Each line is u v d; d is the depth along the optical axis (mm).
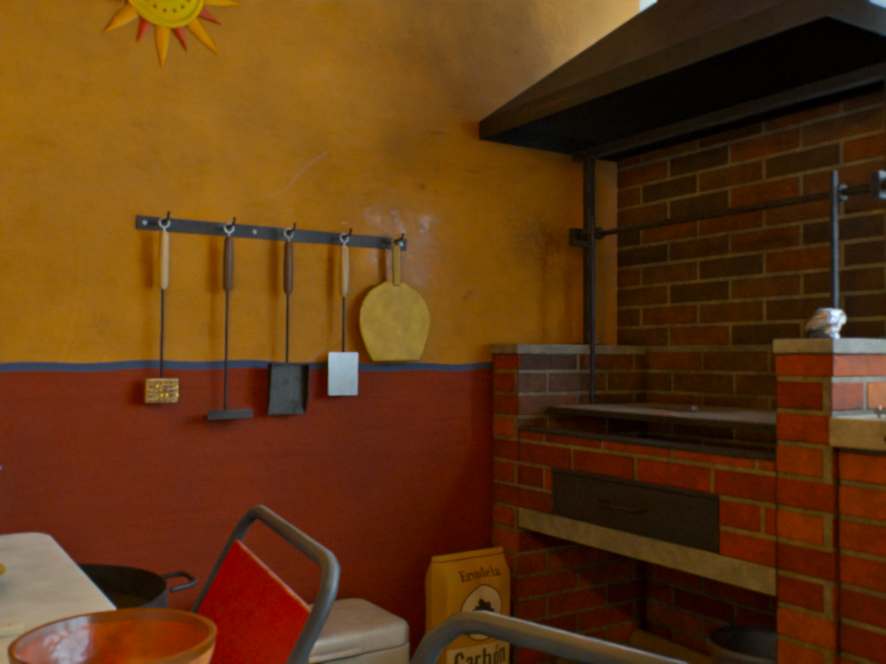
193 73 2337
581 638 674
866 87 2473
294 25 2495
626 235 3074
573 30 3057
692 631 2794
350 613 2351
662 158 2943
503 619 725
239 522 1299
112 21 2224
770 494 1928
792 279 2508
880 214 2291
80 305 2174
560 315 3001
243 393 2394
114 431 2212
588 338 2929
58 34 2159
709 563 2064
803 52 2646
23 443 2099
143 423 2250
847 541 1782
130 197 2244
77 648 712
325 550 977
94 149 2199
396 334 2596
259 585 1101
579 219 3055
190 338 2319
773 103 2331
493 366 2814
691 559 2110
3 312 2082
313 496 2499
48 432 2129
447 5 2776
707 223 2774
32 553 1226
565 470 2505
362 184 2602
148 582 1837
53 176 2147
